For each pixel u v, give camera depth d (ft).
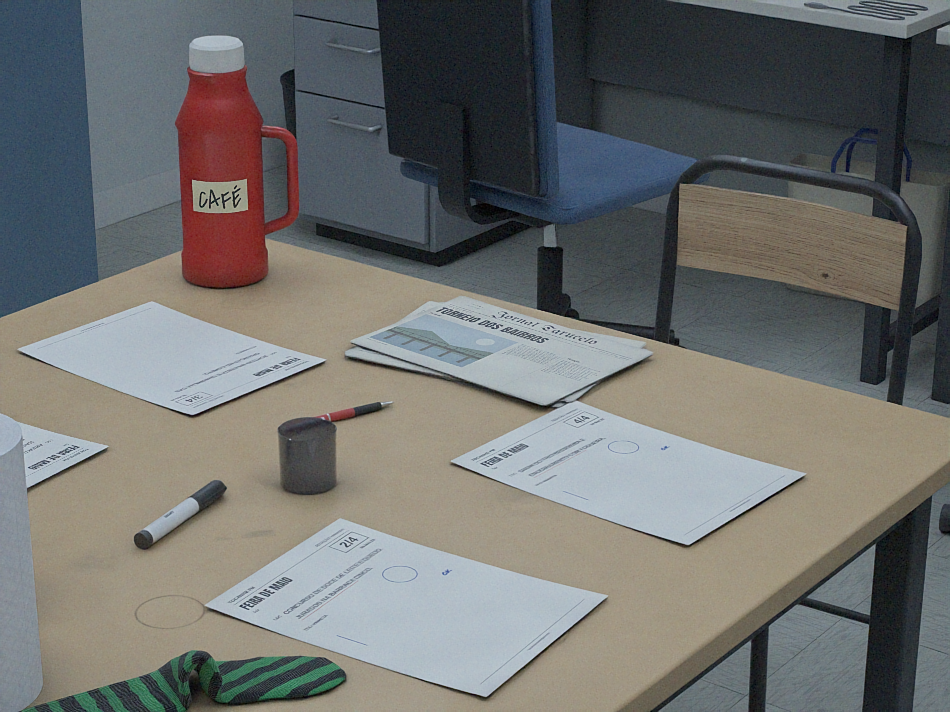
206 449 7.469
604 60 17.438
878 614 7.816
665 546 6.795
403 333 8.408
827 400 7.881
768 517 6.987
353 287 8.977
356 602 6.445
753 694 8.963
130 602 6.446
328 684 5.967
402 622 6.333
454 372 8.041
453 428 7.640
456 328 8.462
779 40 16.407
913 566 7.697
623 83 17.393
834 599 11.721
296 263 9.251
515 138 13.057
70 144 14.382
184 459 7.392
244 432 7.604
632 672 6.074
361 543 6.793
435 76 13.381
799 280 9.866
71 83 14.263
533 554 6.743
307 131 16.833
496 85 13.014
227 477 7.260
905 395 14.351
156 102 17.735
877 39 15.905
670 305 10.170
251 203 8.883
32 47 13.919
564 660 6.135
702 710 10.656
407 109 13.680
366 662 6.122
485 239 17.095
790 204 9.769
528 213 13.431
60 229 14.486
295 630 6.286
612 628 6.307
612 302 15.969
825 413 7.770
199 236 8.894
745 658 11.130
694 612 6.398
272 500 7.096
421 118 13.613
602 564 6.681
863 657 11.140
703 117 17.400
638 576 6.608
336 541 6.798
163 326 8.544
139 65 17.483
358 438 7.559
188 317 8.636
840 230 9.654
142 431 7.610
